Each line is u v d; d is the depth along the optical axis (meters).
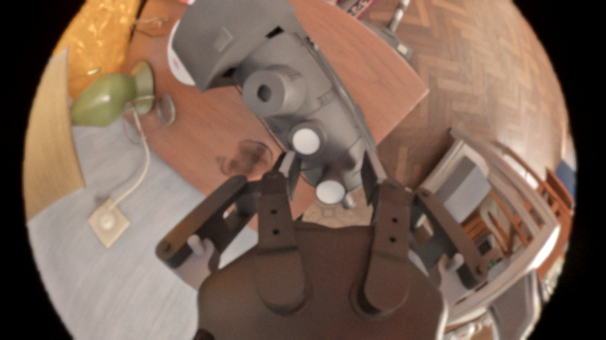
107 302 0.094
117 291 0.128
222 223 0.071
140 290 0.167
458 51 0.403
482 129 0.552
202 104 0.233
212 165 0.294
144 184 0.299
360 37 0.149
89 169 0.186
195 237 0.054
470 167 0.492
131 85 0.176
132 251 0.201
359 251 0.051
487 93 0.438
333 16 0.140
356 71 0.174
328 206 1.037
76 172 0.080
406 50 0.476
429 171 0.778
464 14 0.246
